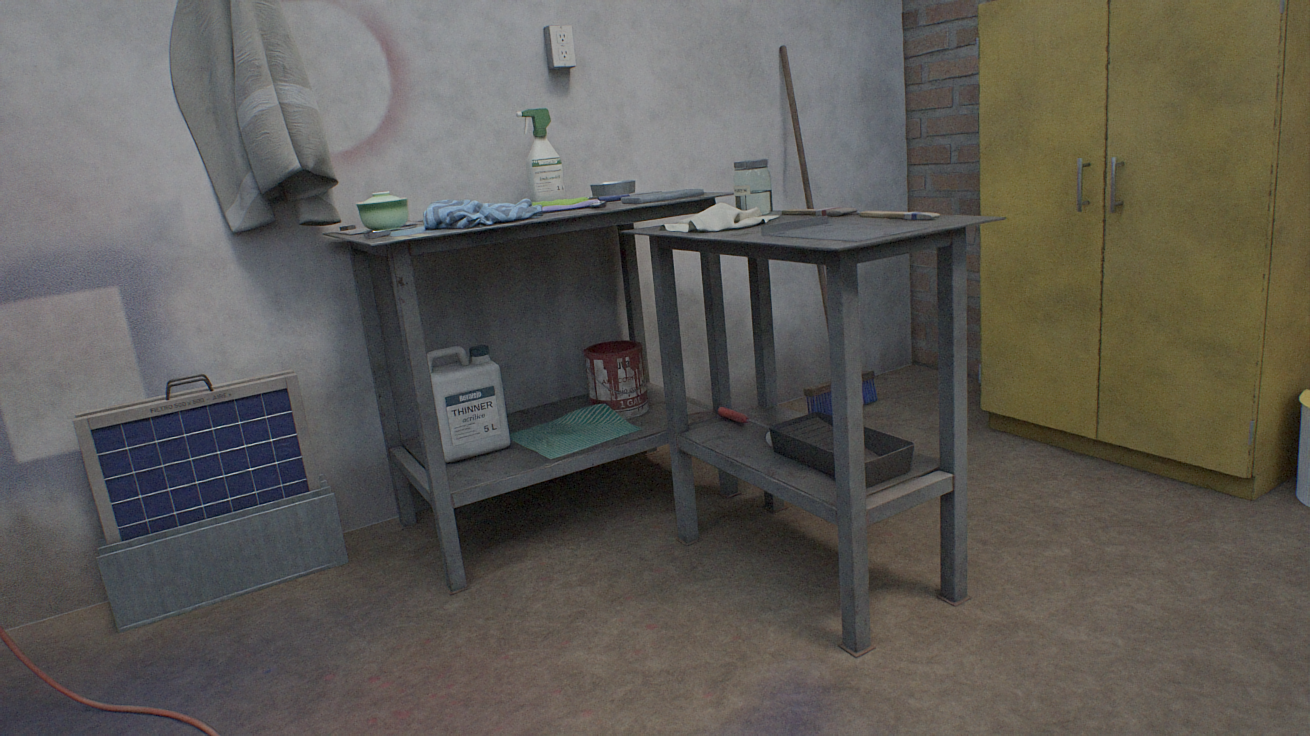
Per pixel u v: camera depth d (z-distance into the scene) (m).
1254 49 1.791
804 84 2.963
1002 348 2.543
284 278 2.194
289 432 2.142
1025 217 2.379
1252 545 1.832
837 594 1.820
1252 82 1.809
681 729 1.445
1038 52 2.236
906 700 1.460
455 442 2.118
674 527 2.219
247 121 1.956
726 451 1.896
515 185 2.478
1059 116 2.223
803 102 2.974
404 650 1.766
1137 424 2.214
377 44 2.215
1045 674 1.487
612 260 2.686
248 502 2.117
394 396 2.396
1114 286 2.191
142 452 1.974
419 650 1.761
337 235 2.068
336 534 2.166
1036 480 2.278
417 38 2.265
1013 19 2.278
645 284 2.763
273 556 2.093
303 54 2.127
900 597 1.783
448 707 1.565
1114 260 2.176
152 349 2.062
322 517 2.141
